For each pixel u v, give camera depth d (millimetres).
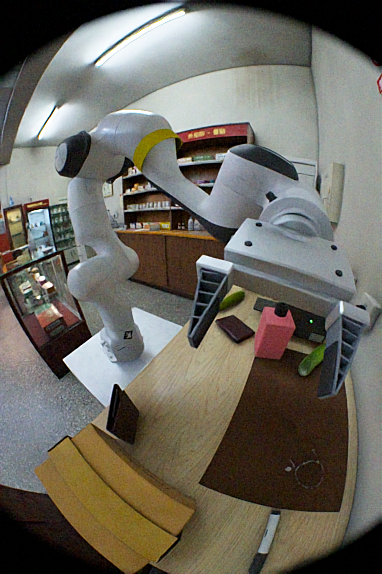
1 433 383
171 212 1925
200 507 126
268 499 125
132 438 223
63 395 893
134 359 571
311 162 942
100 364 530
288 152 1191
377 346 253
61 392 909
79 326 1158
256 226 136
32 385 865
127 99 1348
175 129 1552
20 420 565
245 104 1058
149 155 223
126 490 98
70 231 3274
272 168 158
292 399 306
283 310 364
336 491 91
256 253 110
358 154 340
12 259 799
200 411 300
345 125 359
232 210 225
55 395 869
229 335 508
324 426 227
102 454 134
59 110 991
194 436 251
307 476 144
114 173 338
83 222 339
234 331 496
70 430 678
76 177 272
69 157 204
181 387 352
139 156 222
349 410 240
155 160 233
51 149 2023
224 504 129
